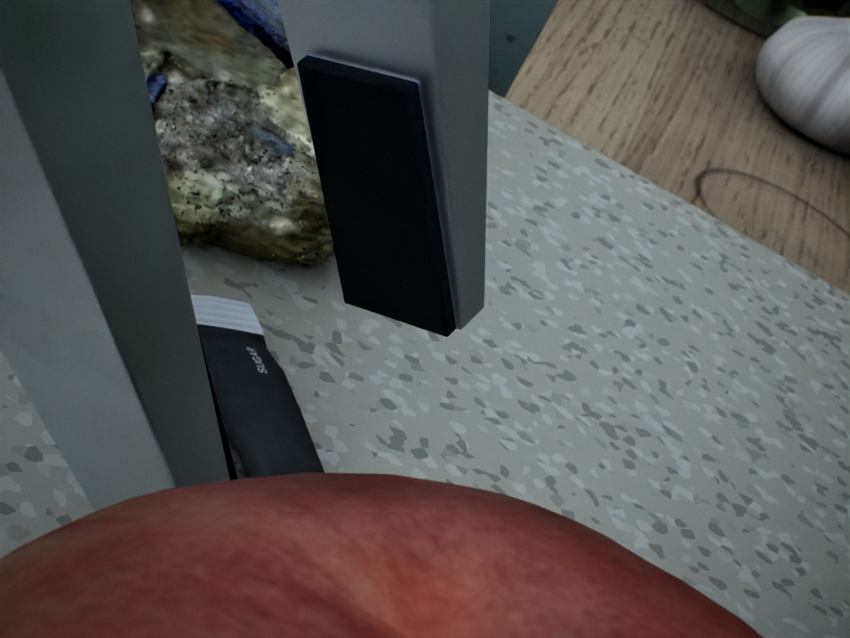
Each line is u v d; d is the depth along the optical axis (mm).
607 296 326
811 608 271
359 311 282
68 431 173
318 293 280
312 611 103
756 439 308
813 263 529
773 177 573
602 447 282
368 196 195
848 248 552
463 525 115
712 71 633
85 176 143
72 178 142
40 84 135
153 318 156
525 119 377
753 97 630
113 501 179
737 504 287
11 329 164
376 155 190
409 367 275
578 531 121
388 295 203
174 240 155
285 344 264
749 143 589
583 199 357
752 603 265
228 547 107
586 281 327
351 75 186
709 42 660
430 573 111
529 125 375
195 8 313
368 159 192
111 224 147
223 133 279
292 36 191
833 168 608
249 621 101
